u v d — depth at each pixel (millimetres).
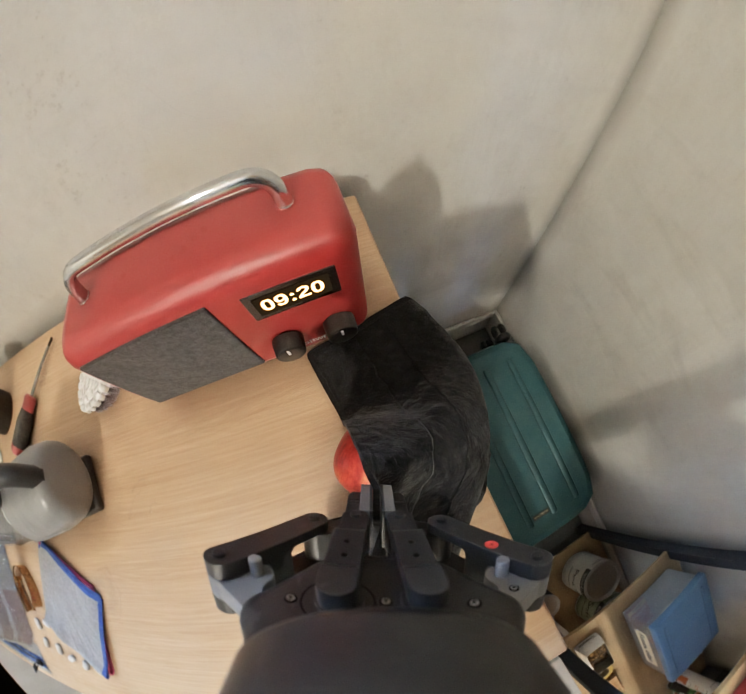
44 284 203
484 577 89
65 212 175
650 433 602
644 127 402
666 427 550
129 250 148
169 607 137
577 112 429
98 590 106
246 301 173
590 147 531
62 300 244
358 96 289
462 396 249
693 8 190
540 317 944
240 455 235
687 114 313
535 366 981
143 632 104
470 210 577
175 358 177
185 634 125
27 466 84
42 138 98
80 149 144
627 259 561
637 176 464
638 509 670
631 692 265
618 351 661
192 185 275
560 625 643
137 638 95
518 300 1037
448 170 458
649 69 330
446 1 215
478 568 92
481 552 93
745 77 188
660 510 582
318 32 203
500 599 63
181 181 261
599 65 341
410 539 92
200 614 145
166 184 251
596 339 728
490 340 1207
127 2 75
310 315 225
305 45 210
